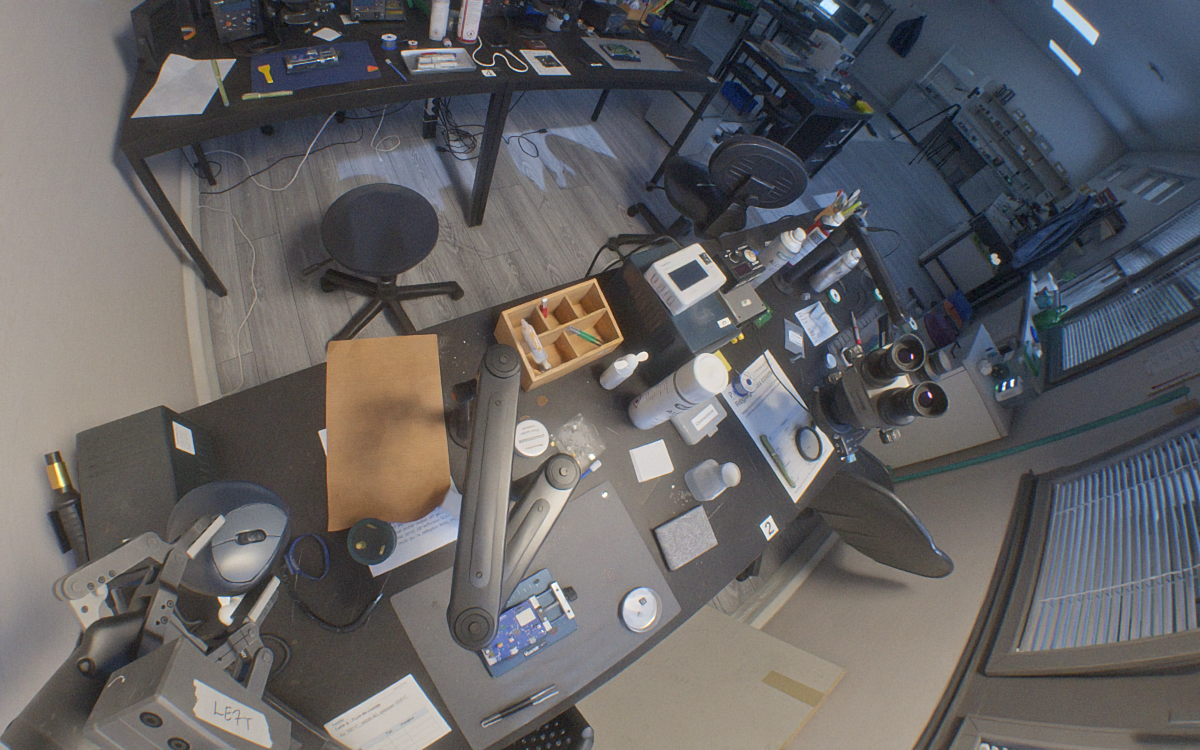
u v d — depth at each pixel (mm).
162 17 735
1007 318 1876
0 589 230
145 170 782
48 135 510
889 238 3086
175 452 400
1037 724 291
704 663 994
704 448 757
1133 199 1663
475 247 1737
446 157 1943
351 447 589
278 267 1446
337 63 980
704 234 1521
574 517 634
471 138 2056
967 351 1218
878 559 921
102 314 657
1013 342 1568
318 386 617
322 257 1519
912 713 515
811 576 1290
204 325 1211
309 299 1428
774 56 2090
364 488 568
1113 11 1093
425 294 1467
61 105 554
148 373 806
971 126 4725
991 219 2397
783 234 867
